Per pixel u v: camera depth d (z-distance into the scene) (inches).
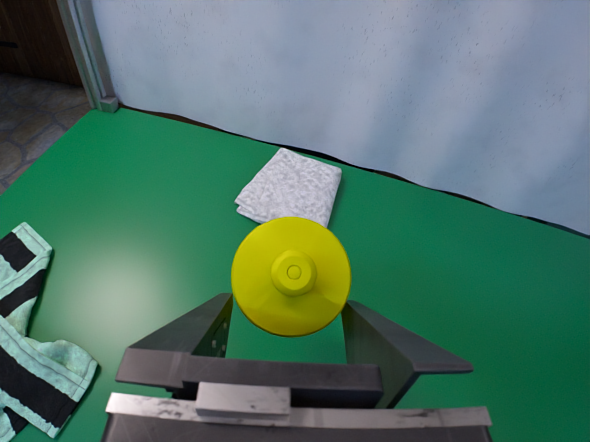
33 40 68.12
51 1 59.58
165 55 24.01
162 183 23.30
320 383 3.19
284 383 3.16
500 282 21.27
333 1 18.23
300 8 18.81
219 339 5.58
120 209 21.51
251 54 21.77
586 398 16.79
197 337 4.05
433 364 3.60
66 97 73.59
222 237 21.08
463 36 17.56
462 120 21.10
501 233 24.02
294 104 24.19
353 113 23.47
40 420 13.27
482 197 25.57
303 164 24.22
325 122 24.91
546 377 17.46
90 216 20.89
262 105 24.65
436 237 23.04
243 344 17.13
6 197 21.00
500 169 23.24
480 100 19.72
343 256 6.59
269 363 3.31
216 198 22.99
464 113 20.71
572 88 17.47
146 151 25.13
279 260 5.77
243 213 22.08
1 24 66.18
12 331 14.49
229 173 24.60
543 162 21.44
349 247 21.69
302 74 22.23
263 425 3.02
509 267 22.13
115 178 23.12
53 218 20.45
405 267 21.21
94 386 14.91
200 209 22.25
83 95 74.58
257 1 18.96
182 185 23.38
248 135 27.33
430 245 22.54
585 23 14.84
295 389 3.16
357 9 18.27
